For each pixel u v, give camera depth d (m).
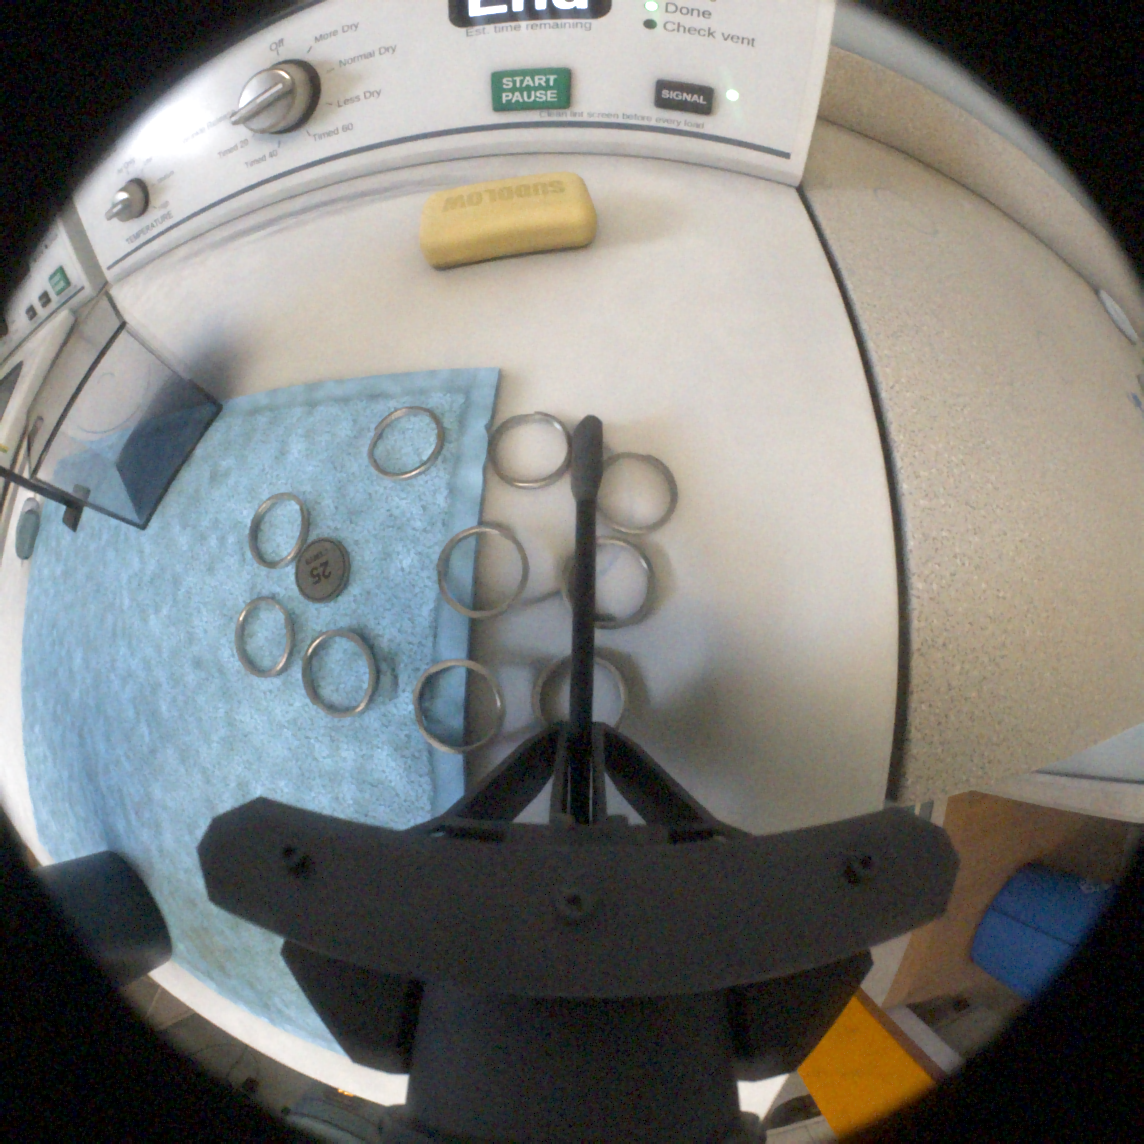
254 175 0.181
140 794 0.118
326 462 0.150
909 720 0.133
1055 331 0.189
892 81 0.163
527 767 0.106
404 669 0.134
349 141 0.178
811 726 0.133
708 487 0.151
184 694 0.130
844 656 0.138
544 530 0.148
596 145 0.197
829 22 0.079
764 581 0.144
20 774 0.111
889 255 0.188
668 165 0.202
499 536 0.148
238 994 0.096
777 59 0.117
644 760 0.099
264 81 0.103
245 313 0.180
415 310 0.172
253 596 0.139
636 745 0.104
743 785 0.129
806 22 0.085
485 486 0.152
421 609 0.138
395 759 0.128
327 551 0.140
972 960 0.727
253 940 0.106
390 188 0.201
